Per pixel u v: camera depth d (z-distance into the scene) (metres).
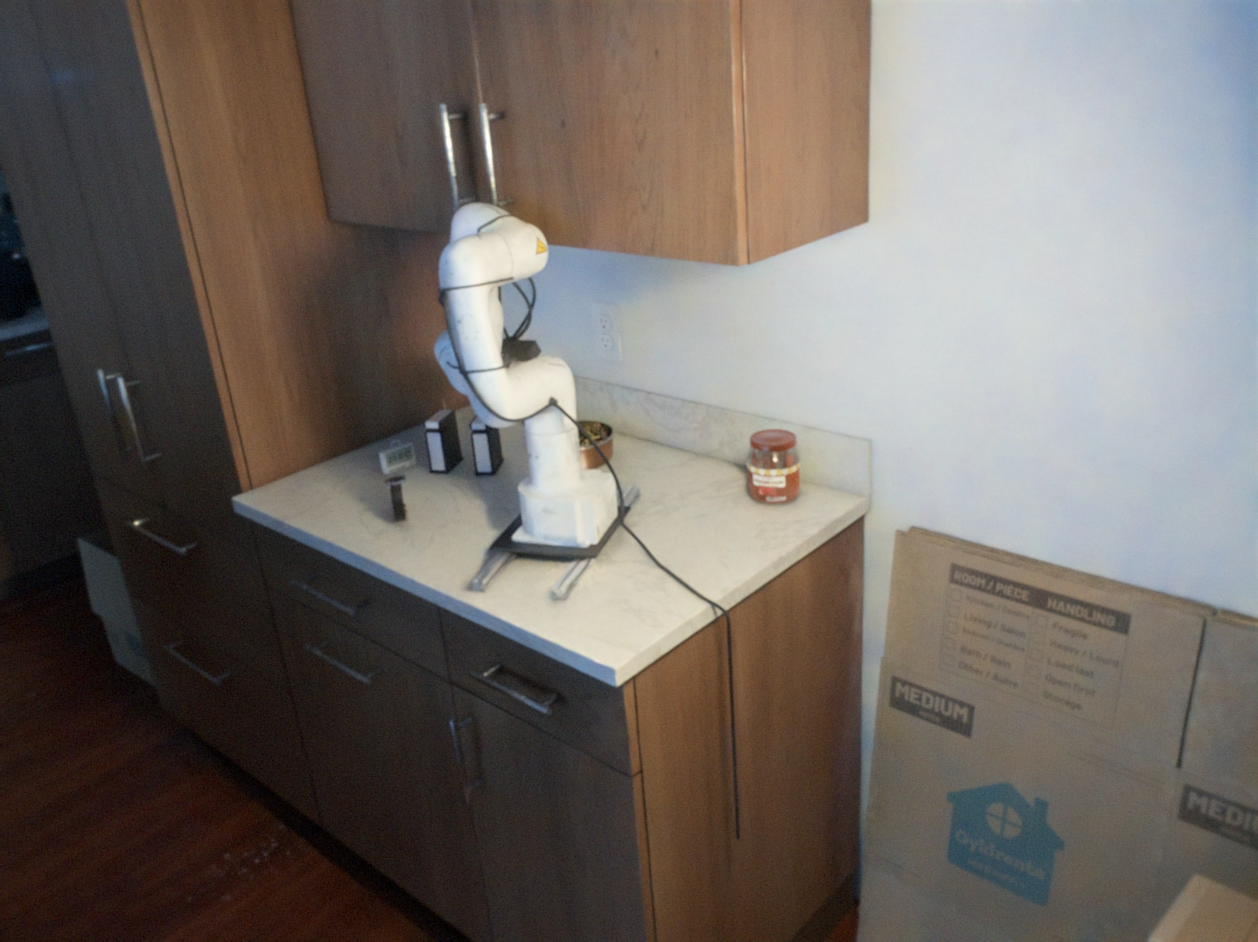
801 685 1.819
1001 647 1.694
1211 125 1.307
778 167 1.455
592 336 2.161
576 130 1.552
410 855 2.102
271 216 1.969
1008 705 1.709
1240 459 1.416
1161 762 1.564
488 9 1.586
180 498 2.263
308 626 2.055
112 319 2.179
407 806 2.035
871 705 1.999
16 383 3.514
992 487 1.675
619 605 1.553
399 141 1.830
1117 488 1.541
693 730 1.599
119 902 2.352
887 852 1.934
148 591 2.597
